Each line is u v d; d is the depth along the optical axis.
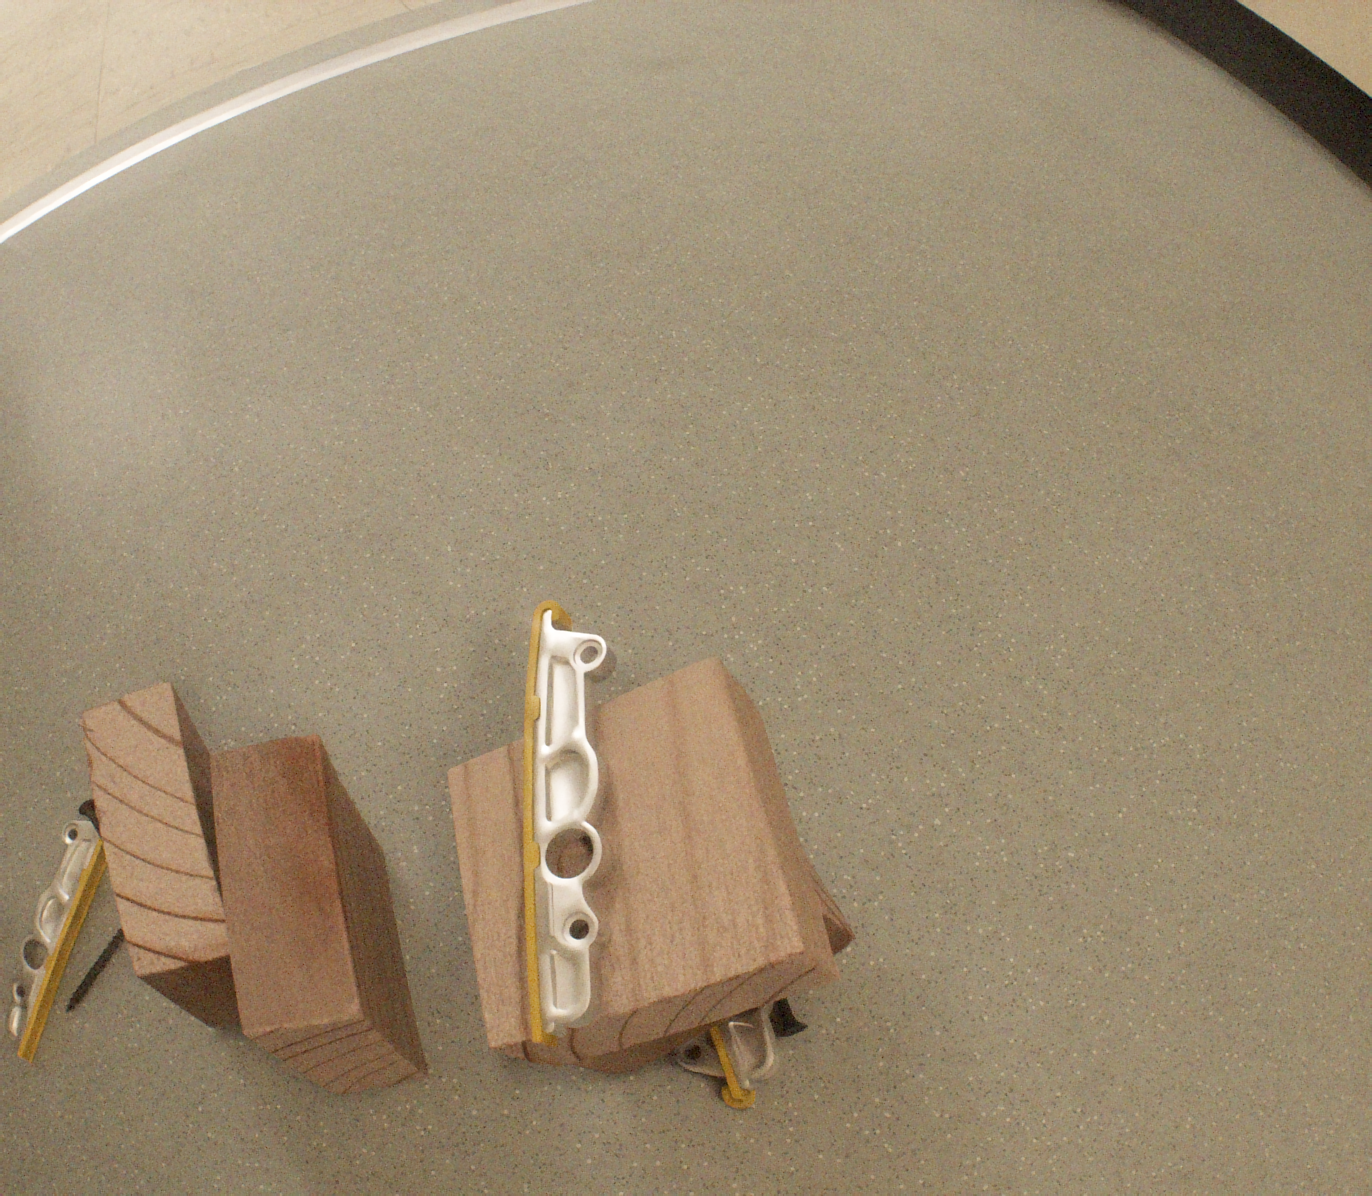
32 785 0.390
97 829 0.365
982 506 0.473
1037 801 0.391
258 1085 0.325
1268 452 0.496
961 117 0.676
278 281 0.575
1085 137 0.672
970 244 0.586
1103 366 0.528
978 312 0.550
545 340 0.536
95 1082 0.315
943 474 0.484
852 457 0.489
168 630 0.437
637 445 0.494
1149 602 0.443
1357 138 0.676
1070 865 0.375
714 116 0.668
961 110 0.683
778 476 0.483
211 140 0.691
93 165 0.698
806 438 0.496
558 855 0.293
